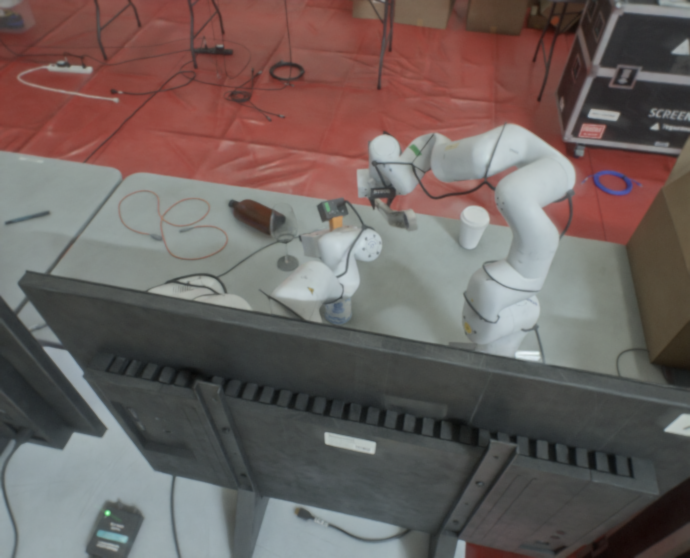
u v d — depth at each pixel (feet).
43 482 3.823
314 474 2.907
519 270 3.286
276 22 14.651
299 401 2.464
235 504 3.739
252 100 11.898
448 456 2.351
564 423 2.208
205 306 2.208
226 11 15.087
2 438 3.922
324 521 3.647
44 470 3.881
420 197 9.728
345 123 11.332
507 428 2.346
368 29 14.445
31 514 3.676
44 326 4.742
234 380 2.533
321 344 2.134
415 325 4.810
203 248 5.424
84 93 11.987
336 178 10.065
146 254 5.355
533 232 3.005
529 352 4.552
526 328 3.680
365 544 3.577
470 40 14.091
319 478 2.940
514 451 2.130
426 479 2.616
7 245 5.411
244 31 14.242
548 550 3.134
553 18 14.057
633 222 9.356
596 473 2.257
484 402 2.214
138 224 5.649
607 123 9.755
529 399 2.121
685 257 4.293
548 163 3.100
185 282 3.601
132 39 13.821
